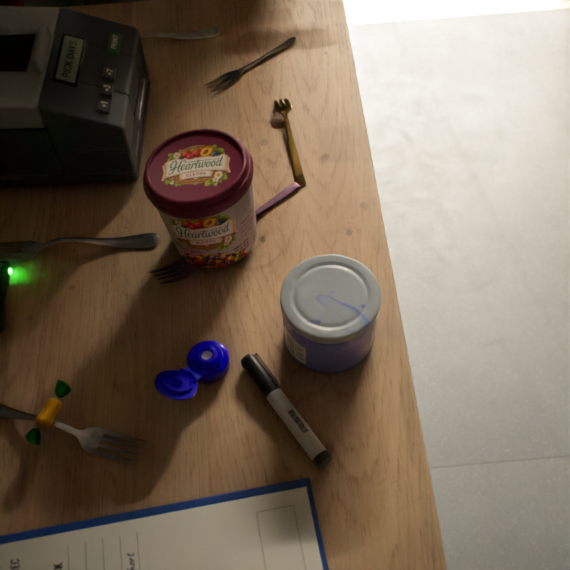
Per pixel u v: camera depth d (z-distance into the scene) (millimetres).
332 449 749
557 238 1988
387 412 768
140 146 950
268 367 799
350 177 936
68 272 871
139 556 694
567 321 1855
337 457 744
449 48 2391
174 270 863
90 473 742
